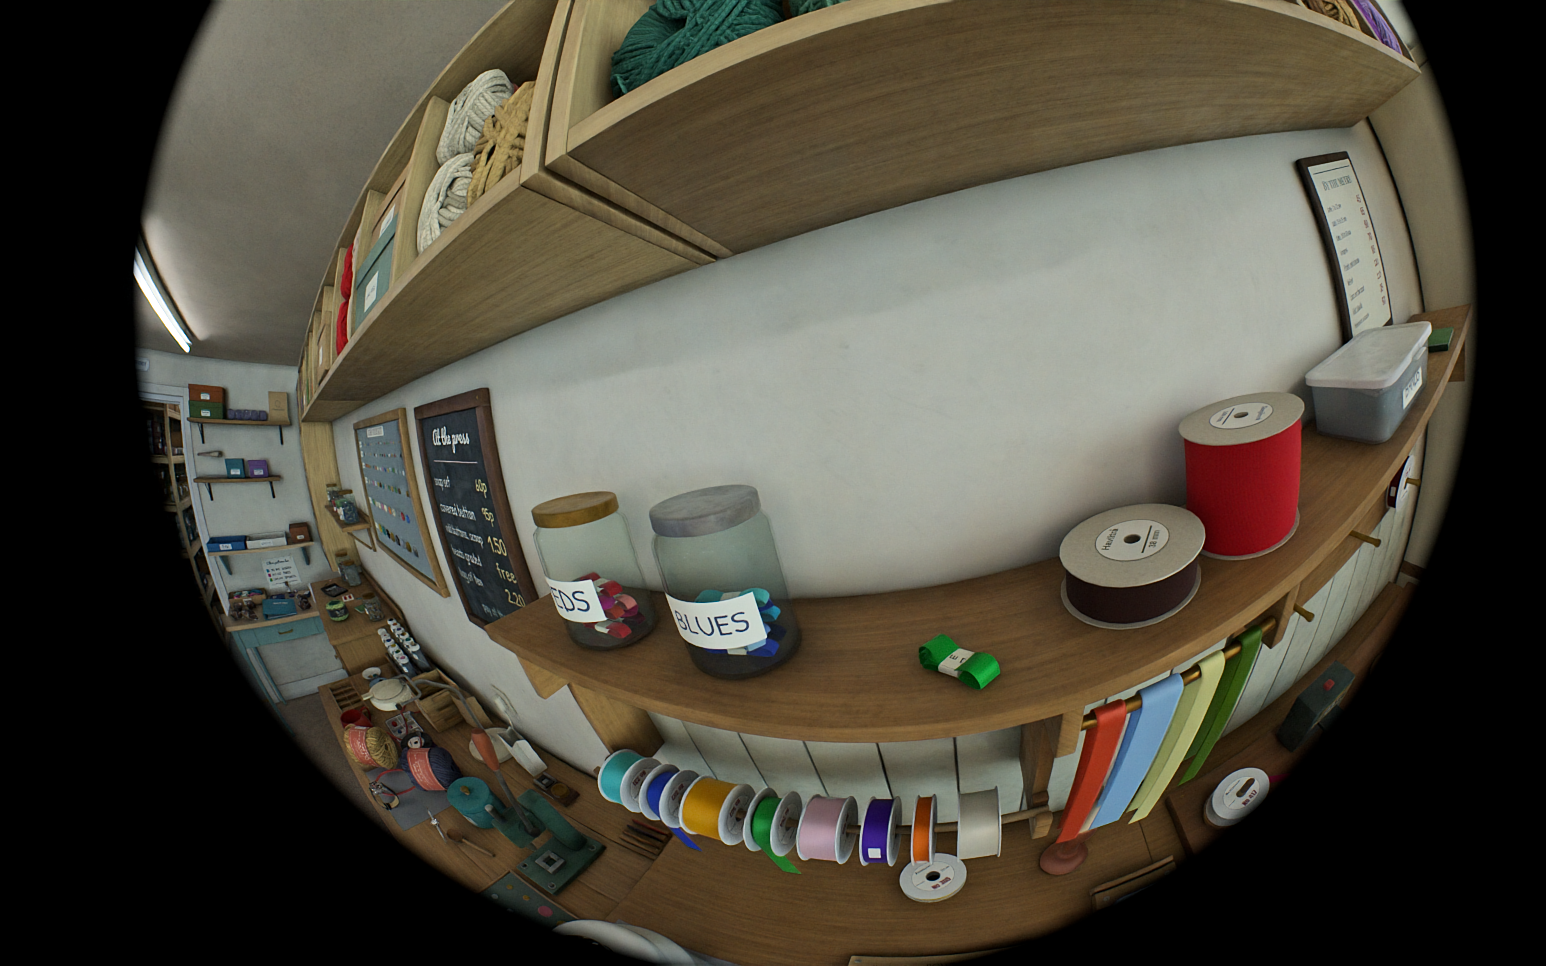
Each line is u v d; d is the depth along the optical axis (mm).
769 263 388
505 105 226
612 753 256
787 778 284
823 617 288
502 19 258
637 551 393
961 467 316
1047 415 301
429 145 297
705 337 397
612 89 210
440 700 372
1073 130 247
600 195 235
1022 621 204
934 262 345
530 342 477
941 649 193
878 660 212
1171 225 279
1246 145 245
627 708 327
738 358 385
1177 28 119
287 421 834
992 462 309
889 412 340
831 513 341
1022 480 299
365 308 301
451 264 233
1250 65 127
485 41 272
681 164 218
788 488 355
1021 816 108
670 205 263
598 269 341
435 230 251
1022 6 127
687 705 177
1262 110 182
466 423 504
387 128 380
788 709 171
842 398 353
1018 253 324
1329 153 177
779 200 297
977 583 280
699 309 403
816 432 355
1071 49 155
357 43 205
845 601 310
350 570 746
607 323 437
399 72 304
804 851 120
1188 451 202
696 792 198
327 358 384
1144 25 125
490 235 219
